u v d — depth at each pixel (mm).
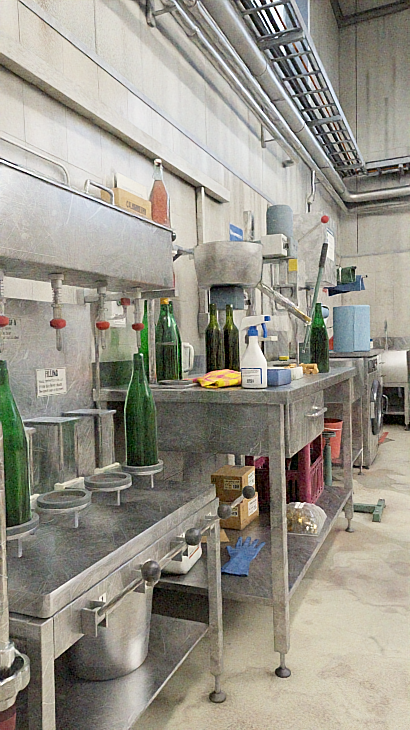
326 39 5981
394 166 6297
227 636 1886
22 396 1412
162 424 1838
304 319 2290
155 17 2409
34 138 1681
